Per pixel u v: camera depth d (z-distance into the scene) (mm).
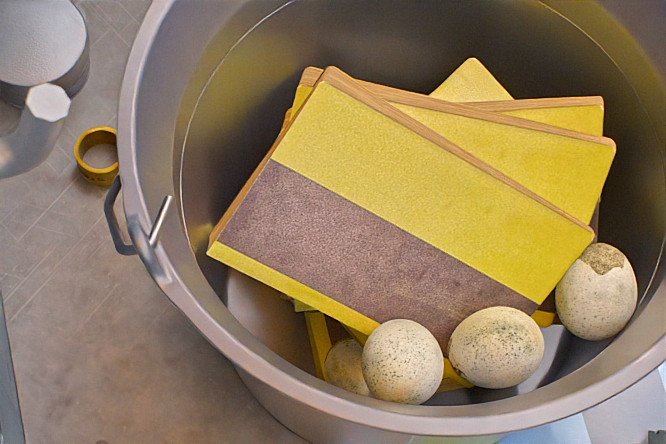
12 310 882
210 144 801
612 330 704
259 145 877
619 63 766
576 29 779
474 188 680
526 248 697
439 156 670
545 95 842
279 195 677
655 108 749
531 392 668
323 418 753
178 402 864
